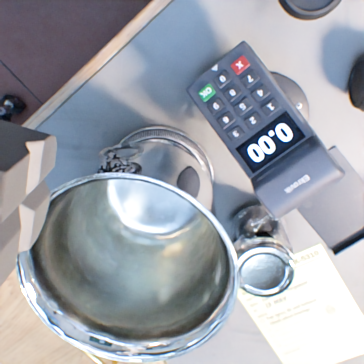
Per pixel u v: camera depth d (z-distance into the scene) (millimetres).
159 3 542
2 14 1470
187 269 538
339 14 527
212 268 477
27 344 786
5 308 759
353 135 582
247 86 478
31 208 64
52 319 454
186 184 443
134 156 442
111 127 611
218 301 436
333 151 590
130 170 417
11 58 1524
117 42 565
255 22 539
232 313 715
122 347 465
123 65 576
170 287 525
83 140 623
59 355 789
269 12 533
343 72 552
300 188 456
